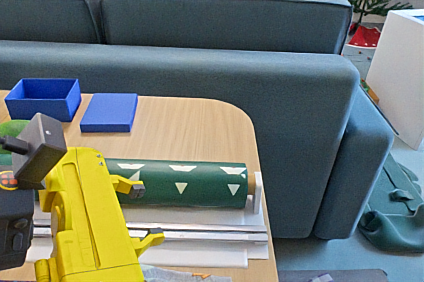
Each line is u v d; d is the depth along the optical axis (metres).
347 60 0.978
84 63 0.903
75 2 0.944
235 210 0.554
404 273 1.298
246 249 0.496
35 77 0.913
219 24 1.003
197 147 0.699
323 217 1.260
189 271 0.467
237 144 0.714
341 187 1.157
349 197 1.182
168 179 0.519
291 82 0.923
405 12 2.023
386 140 1.043
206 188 0.519
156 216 0.536
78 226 0.343
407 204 1.596
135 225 0.507
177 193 0.519
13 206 0.282
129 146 0.691
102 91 0.938
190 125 0.764
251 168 0.652
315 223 1.311
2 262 0.297
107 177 0.412
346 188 1.157
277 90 0.936
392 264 1.329
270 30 1.017
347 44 3.383
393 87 2.051
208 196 0.521
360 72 2.841
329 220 1.256
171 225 0.510
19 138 0.287
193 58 0.929
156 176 0.520
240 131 0.754
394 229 1.393
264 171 1.111
